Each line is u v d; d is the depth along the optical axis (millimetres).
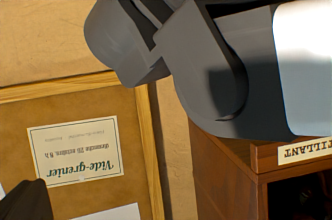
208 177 528
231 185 435
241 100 165
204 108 176
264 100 157
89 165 568
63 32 522
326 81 136
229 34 161
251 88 160
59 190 569
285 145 353
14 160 540
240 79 160
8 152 535
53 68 532
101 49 249
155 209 608
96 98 542
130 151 578
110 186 586
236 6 189
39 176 555
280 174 361
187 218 654
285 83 148
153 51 213
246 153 404
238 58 163
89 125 550
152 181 593
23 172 548
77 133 549
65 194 573
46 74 532
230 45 162
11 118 523
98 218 597
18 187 90
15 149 536
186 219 655
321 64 136
